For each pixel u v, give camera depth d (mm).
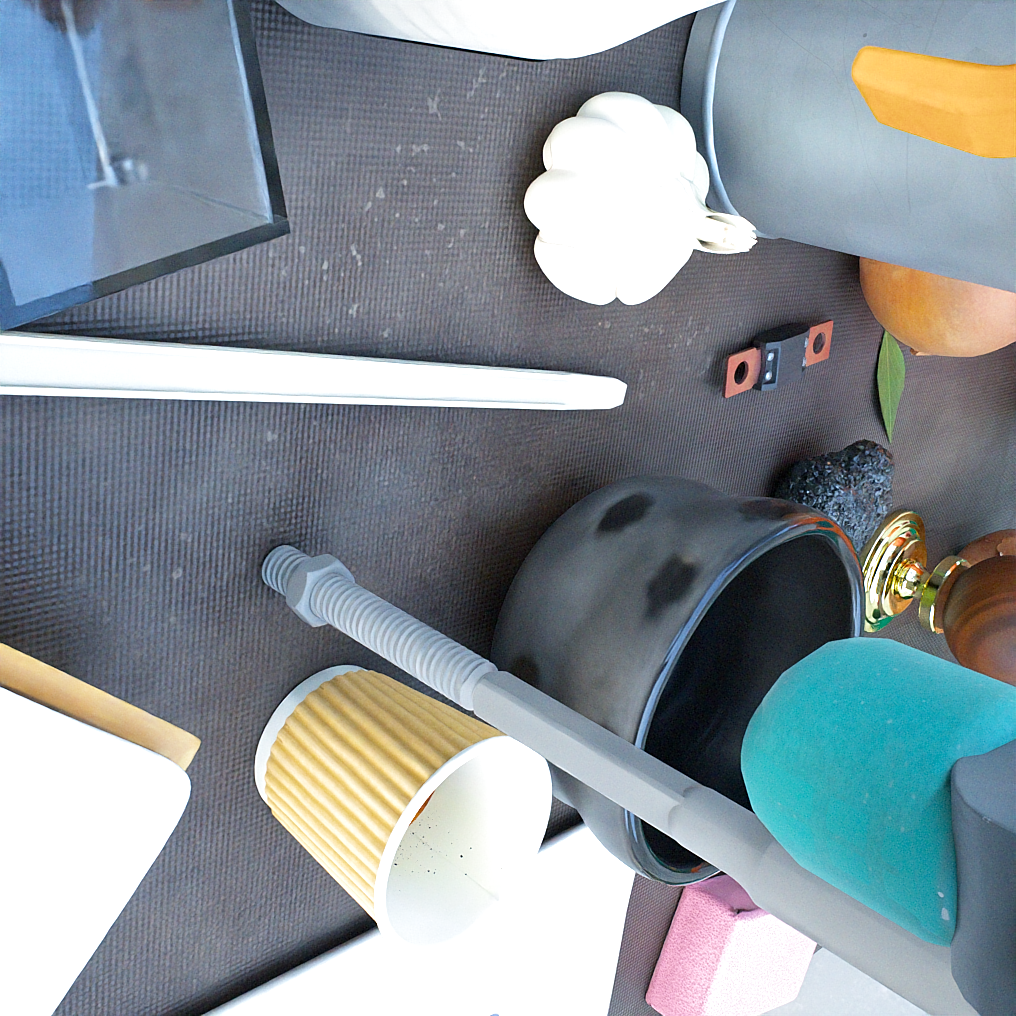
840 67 364
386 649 309
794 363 486
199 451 316
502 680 290
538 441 408
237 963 382
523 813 363
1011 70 172
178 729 291
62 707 266
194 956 368
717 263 448
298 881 390
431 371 356
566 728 274
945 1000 214
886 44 355
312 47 304
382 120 325
